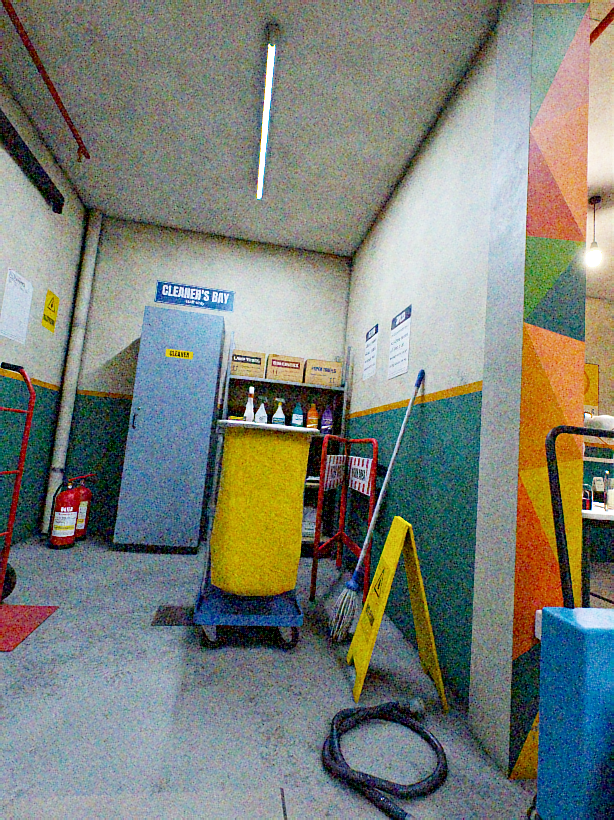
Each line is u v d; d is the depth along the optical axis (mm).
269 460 1599
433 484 1814
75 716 1200
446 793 1044
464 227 1783
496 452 1306
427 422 1937
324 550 2473
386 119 2235
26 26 1894
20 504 2849
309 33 1809
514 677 1136
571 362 1257
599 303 4260
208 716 1252
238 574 1545
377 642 1848
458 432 1653
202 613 1605
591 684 786
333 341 3755
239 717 1261
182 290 3571
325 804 979
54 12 1818
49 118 2450
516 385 1244
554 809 817
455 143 1956
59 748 1076
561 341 1258
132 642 1653
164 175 2890
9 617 1754
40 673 1392
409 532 1494
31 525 3039
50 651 1533
